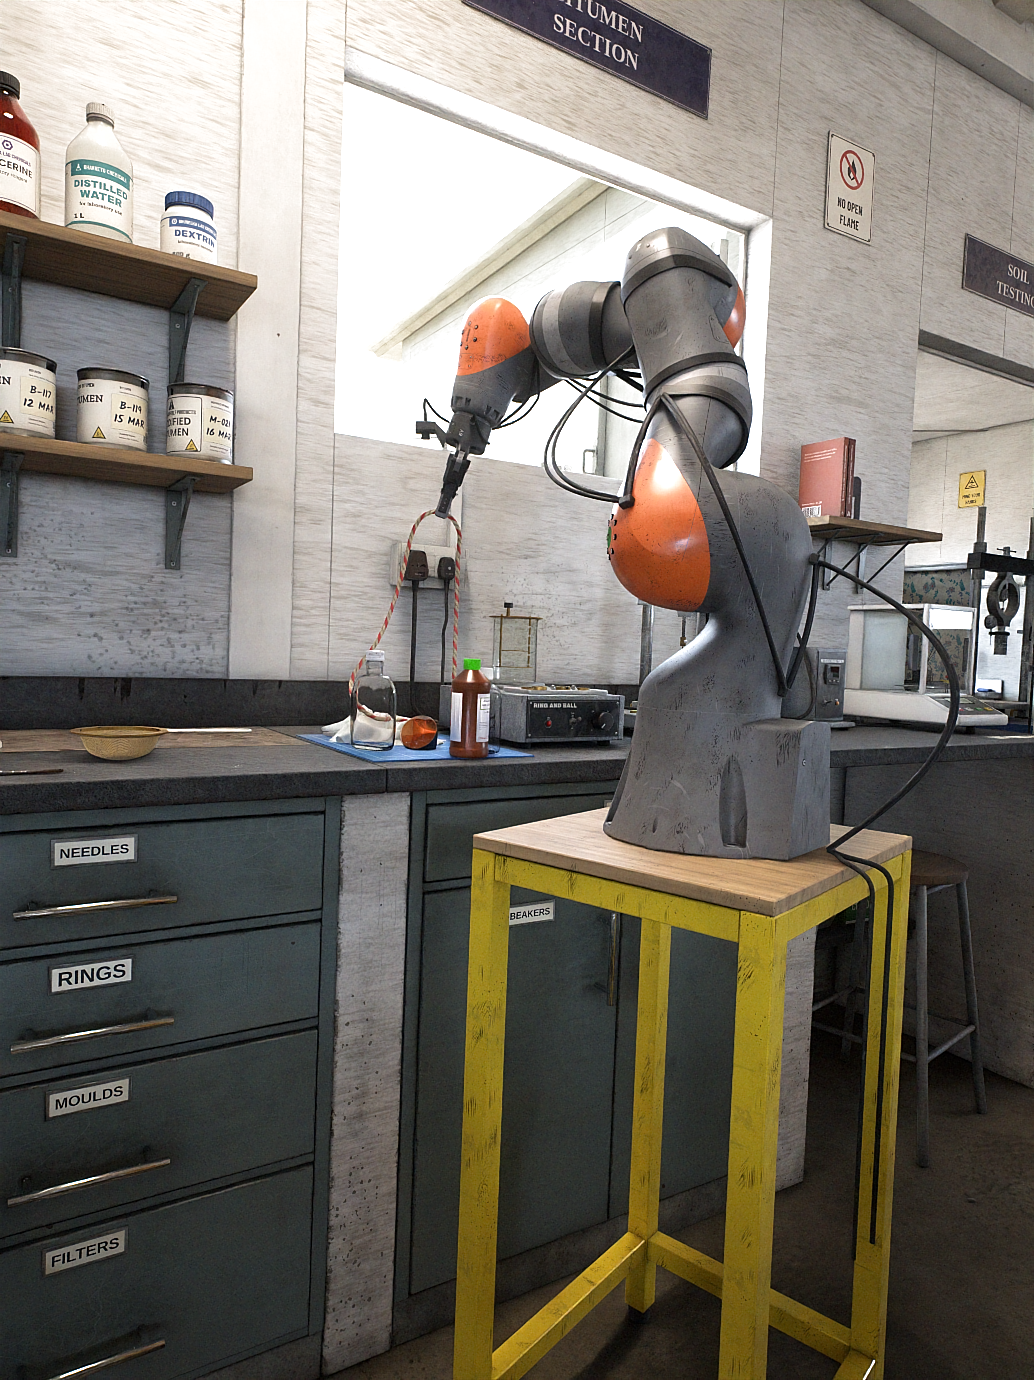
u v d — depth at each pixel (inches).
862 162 101.21
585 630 85.19
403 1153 51.54
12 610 60.33
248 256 66.72
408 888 50.84
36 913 39.27
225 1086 45.78
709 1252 61.46
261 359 67.64
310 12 68.42
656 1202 54.88
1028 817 87.49
